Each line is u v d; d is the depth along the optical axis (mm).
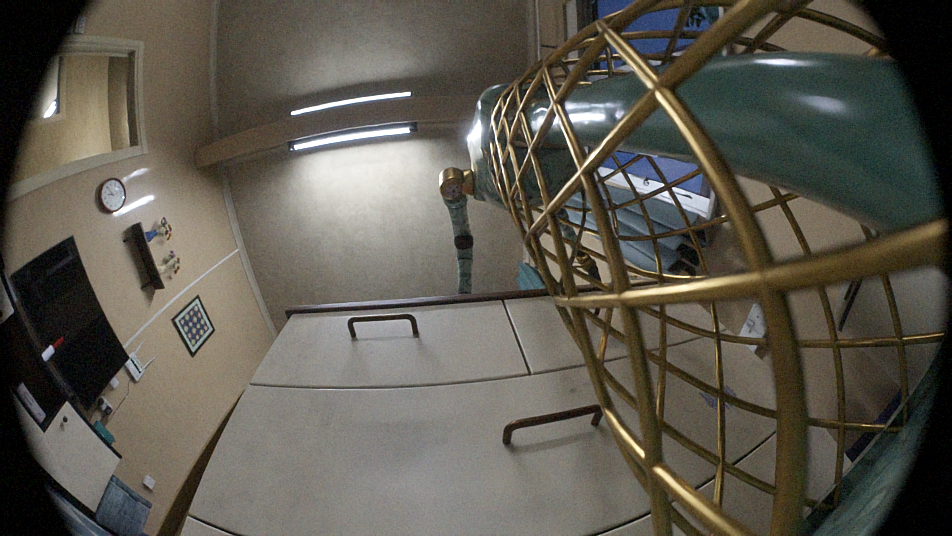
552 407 319
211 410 1868
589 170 144
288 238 2789
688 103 124
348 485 224
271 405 302
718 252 782
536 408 319
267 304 3132
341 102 2031
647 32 169
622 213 1102
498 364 391
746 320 642
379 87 2225
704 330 265
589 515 194
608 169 1612
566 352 407
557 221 220
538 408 319
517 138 587
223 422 303
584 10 1343
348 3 1723
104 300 845
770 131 75
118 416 774
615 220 474
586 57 133
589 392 334
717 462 153
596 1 1233
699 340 398
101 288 821
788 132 65
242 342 2626
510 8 1955
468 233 938
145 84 898
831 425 96
